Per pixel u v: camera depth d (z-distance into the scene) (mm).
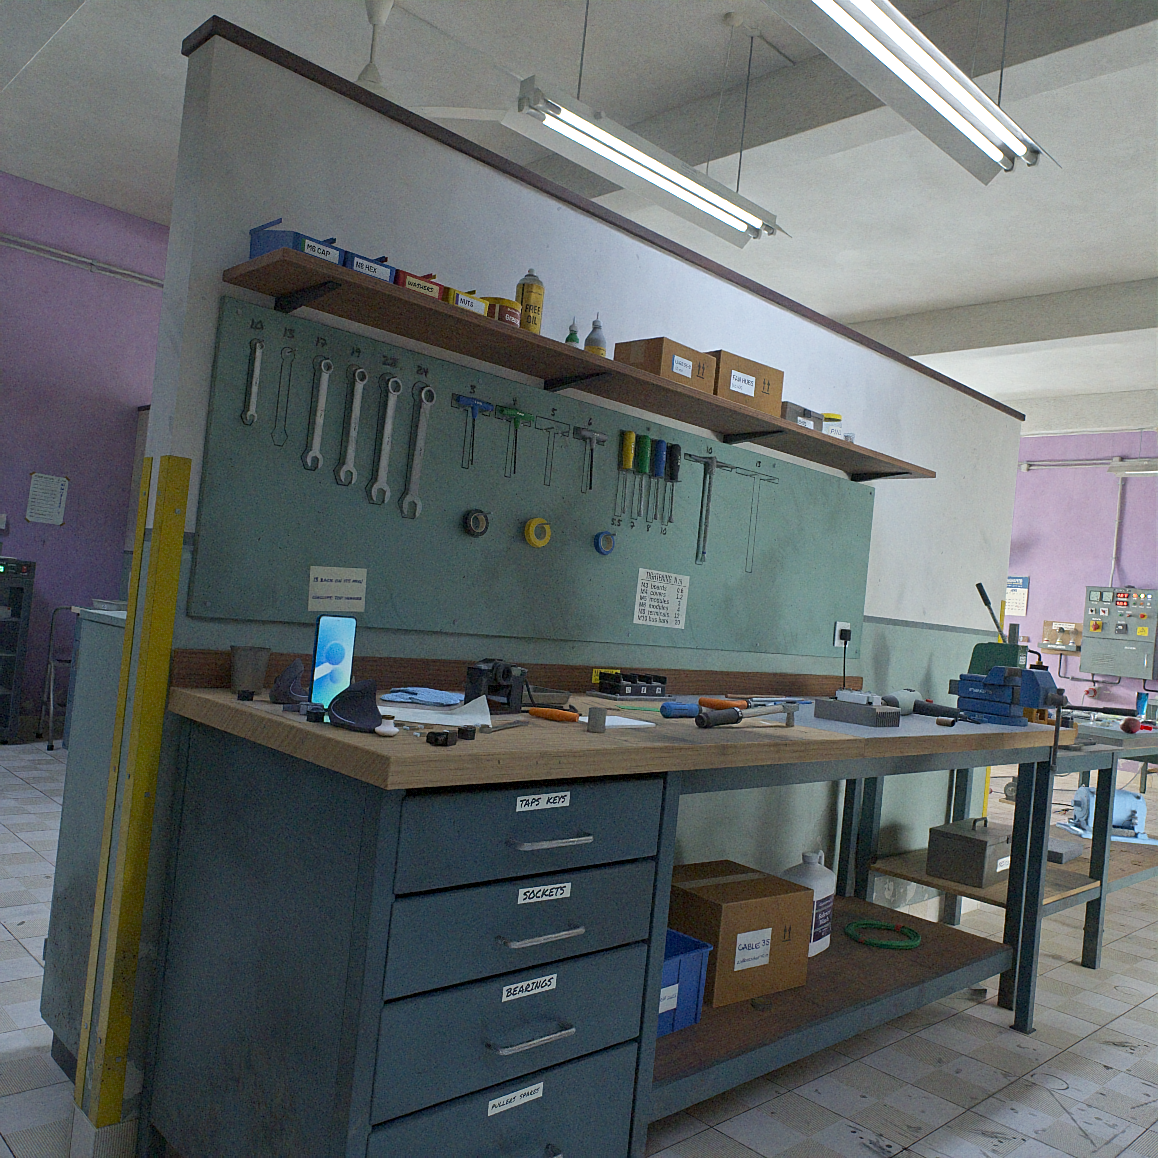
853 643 3463
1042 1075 2676
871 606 3571
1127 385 8246
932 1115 2390
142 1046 1859
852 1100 2426
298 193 1984
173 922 1800
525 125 3210
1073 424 8704
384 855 1372
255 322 1915
